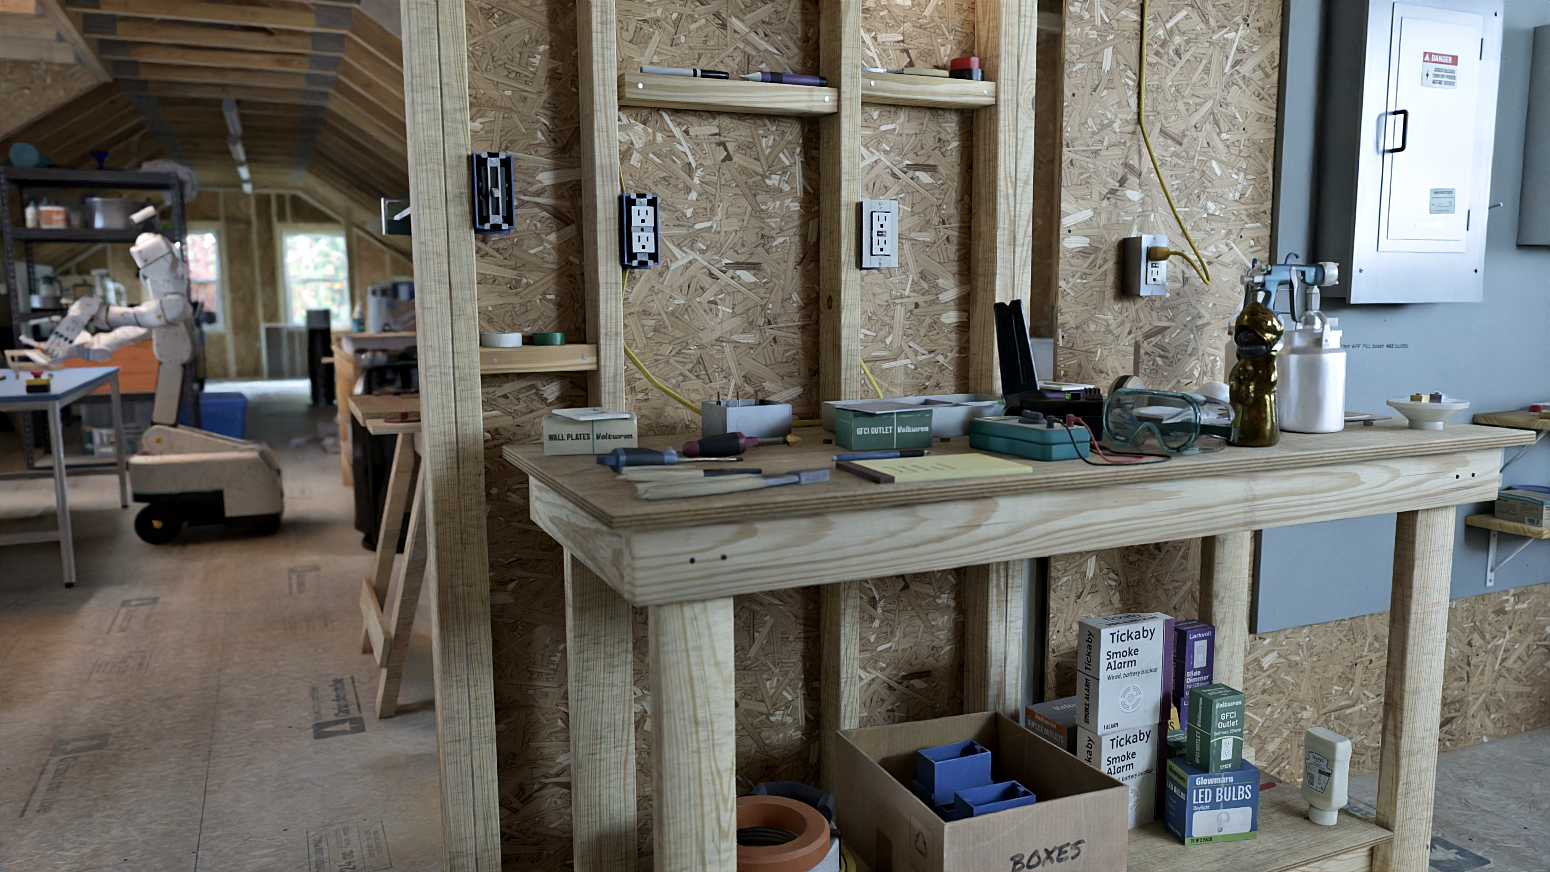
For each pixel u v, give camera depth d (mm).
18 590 4151
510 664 1751
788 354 1883
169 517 4888
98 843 2219
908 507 1277
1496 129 2385
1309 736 1805
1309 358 1658
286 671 3231
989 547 1331
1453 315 2400
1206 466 1418
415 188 1545
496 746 1758
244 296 14444
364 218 14028
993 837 1489
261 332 14449
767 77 1744
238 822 2304
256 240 14297
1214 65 2071
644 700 1852
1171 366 2117
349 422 5287
